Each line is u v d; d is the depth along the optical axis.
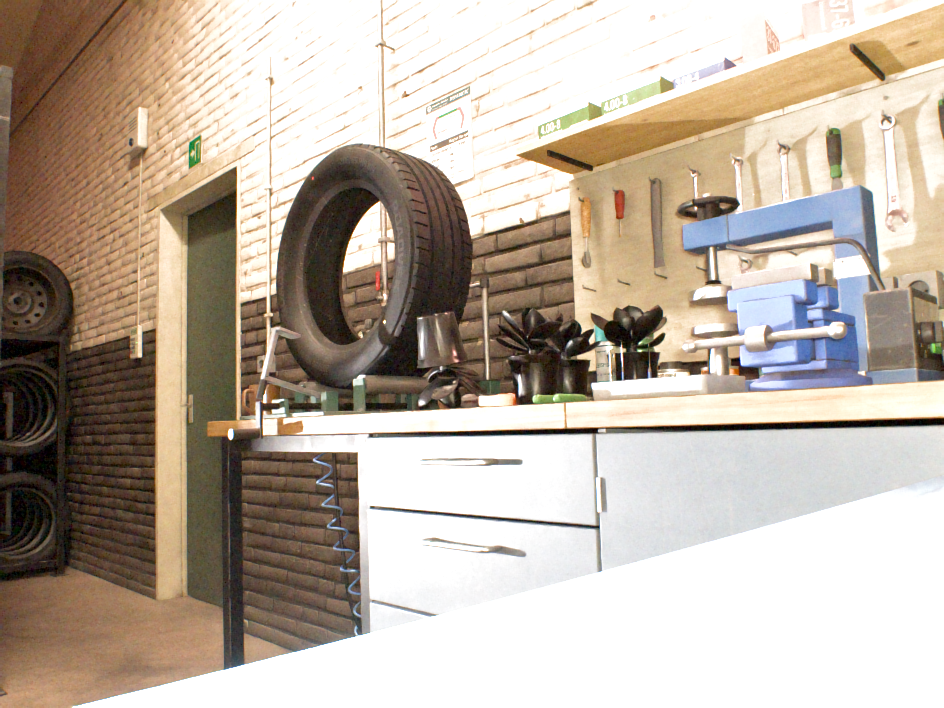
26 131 6.319
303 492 2.945
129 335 4.331
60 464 4.716
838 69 1.450
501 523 1.250
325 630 2.798
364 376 1.774
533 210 2.148
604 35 1.993
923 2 1.231
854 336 0.995
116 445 4.418
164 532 3.952
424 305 1.746
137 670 2.735
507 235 2.217
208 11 3.781
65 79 5.551
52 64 5.852
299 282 2.087
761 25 1.473
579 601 0.133
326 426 1.592
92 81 5.074
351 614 2.682
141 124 4.245
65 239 5.325
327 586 2.796
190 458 4.034
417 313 1.736
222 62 3.628
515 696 0.096
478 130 2.324
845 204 1.191
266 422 1.772
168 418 4.024
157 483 3.952
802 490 0.900
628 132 1.757
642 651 0.117
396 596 1.436
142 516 4.088
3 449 4.565
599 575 0.143
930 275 1.359
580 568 1.131
